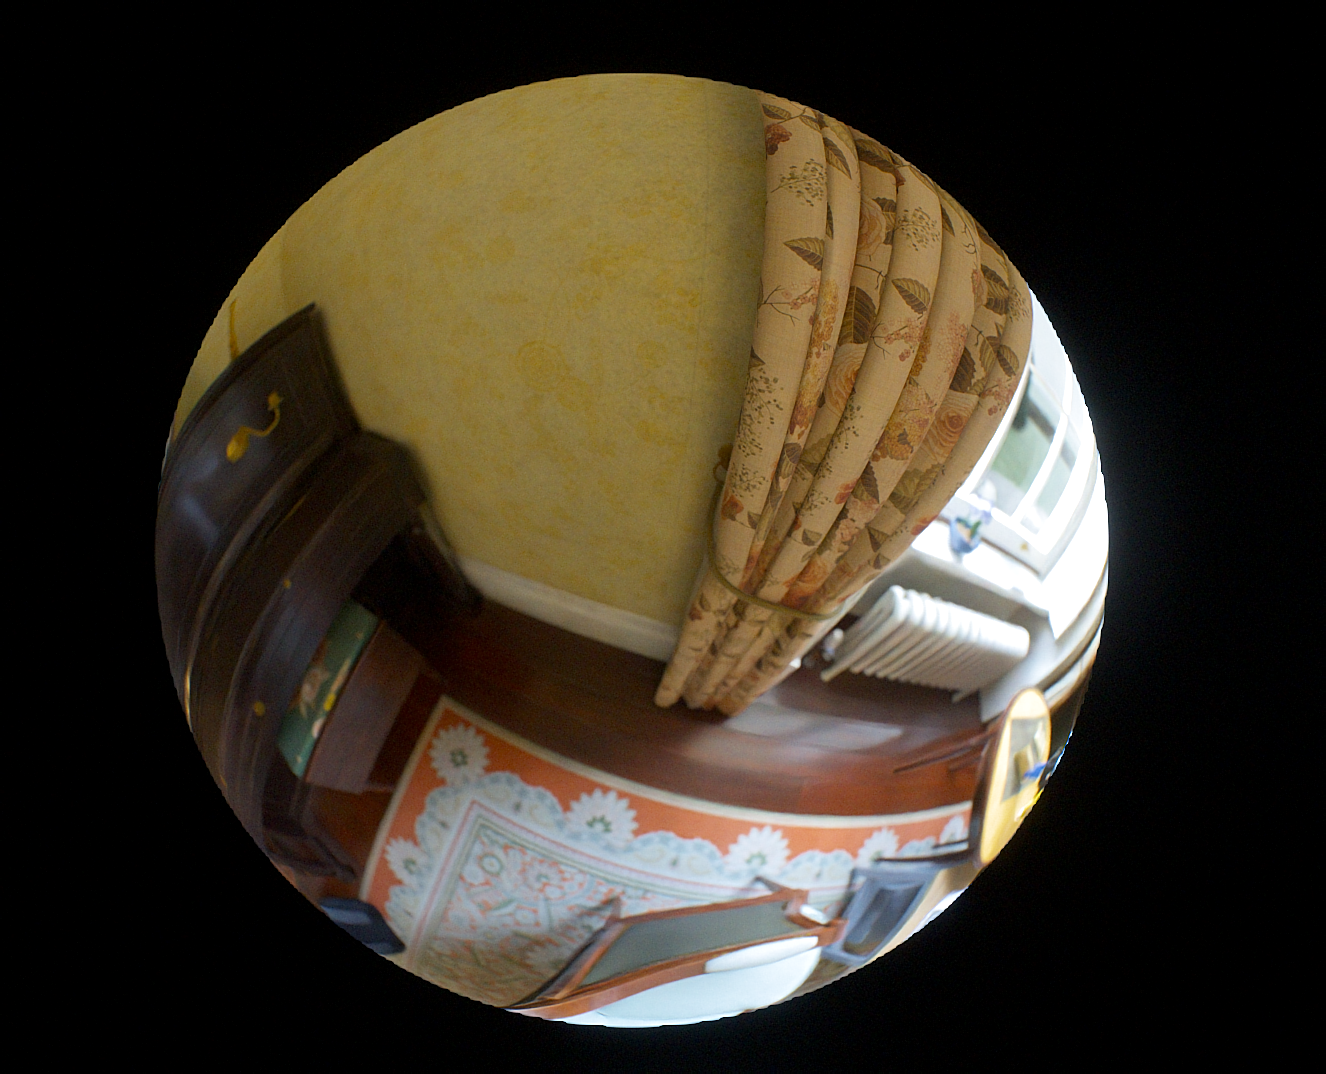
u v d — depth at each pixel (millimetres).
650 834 765
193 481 189
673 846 736
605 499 674
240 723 234
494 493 787
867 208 101
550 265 343
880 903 320
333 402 595
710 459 520
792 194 116
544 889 620
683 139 152
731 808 809
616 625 1038
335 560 550
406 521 756
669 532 684
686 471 555
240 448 333
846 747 895
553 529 815
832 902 487
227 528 341
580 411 531
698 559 715
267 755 293
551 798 835
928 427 210
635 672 1126
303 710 488
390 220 261
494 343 467
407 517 755
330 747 512
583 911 573
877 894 375
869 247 130
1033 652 571
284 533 482
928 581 959
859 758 858
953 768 681
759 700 1045
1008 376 111
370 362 559
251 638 320
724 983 176
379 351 528
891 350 175
